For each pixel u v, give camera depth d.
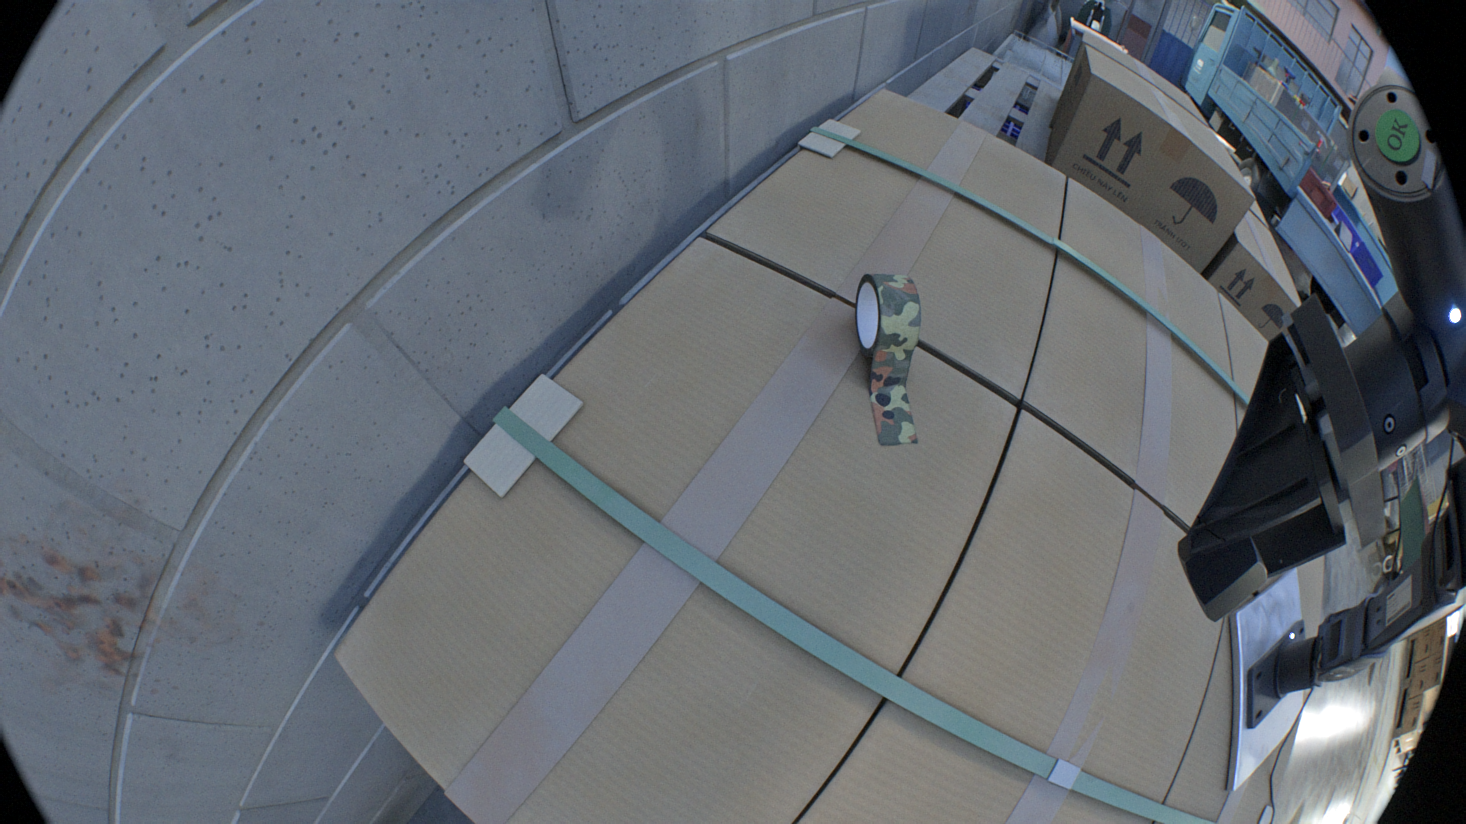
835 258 0.450
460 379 0.350
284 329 0.191
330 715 0.346
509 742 0.259
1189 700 0.222
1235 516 0.106
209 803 0.159
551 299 0.396
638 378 0.390
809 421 0.367
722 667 0.288
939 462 0.349
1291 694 0.161
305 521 0.260
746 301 0.425
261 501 0.217
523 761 0.253
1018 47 1.497
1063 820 0.201
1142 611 0.273
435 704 0.269
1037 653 0.273
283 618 0.260
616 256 0.440
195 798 0.141
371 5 0.125
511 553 0.325
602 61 0.276
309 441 0.241
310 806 0.331
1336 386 0.053
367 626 0.293
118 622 0.101
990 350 0.397
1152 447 0.342
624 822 0.236
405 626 0.296
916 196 0.501
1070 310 0.422
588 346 0.406
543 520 0.336
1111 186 0.604
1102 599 0.284
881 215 0.483
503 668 0.286
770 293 0.428
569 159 0.318
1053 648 0.272
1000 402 0.371
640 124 0.355
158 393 0.124
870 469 0.348
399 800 0.572
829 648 0.284
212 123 0.093
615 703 0.276
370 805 0.483
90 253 0.058
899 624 0.294
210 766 0.173
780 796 0.243
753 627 0.300
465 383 0.357
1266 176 1.198
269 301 0.175
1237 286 0.492
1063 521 0.318
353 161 0.178
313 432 0.242
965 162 0.547
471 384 0.364
